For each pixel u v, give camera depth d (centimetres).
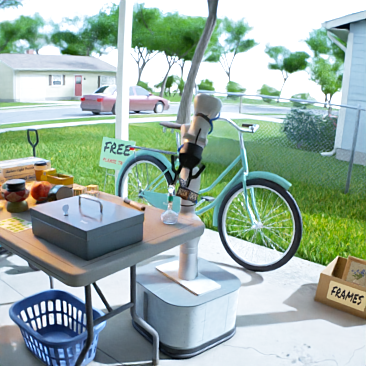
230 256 284.1
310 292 250.5
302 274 275.3
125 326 204.6
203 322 180.0
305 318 220.7
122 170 340.7
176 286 187.6
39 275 251.0
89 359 172.6
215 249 309.7
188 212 185.9
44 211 116.7
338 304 230.6
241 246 318.4
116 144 371.7
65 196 141.8
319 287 236.4
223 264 284.3
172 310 173.8
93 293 234.6
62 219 110.7
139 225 120.0
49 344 152.1
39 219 117.6
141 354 183.6
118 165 372.4
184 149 136.3
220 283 192.9
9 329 192.7
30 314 207.7
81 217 113.2
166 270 200.9
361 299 219.9
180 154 138.1
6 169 175.8
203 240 326.2
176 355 181.1
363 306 220.0
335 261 256.4
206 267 209.2
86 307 131.8
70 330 192.9
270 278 267.0
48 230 115.8
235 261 282.1
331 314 225.6
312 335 204.7
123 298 231.5
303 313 225.8
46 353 161.6
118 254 112.4
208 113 139.4
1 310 208.4
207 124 137.1
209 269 207.1
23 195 141.4
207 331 184.4
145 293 188.9
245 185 263.6
